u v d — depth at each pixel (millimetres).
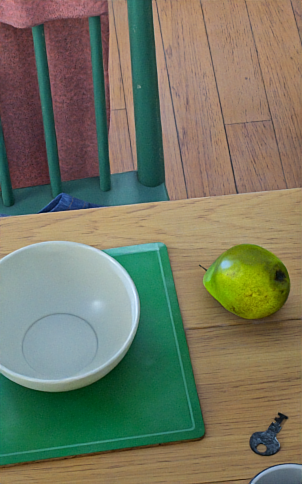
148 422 1206
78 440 1202
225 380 1232
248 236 1332
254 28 2547
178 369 1238
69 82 1703
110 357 1223
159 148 1708
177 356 1246
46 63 1617
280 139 2369
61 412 1222
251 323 1270
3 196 1743
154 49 1610
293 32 2530
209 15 2581
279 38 2524
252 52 2508
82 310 1272
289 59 2487
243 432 1198
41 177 1881
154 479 1178
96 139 1780
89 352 1250
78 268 1269
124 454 1196
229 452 1187
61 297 1278
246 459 1181
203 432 1195
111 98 2471
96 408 1221
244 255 1230
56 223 1366
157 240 1340
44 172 1876
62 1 1558
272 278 1218
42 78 1628
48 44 1656
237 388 1226
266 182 2311
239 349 1252
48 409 1225
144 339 1262
